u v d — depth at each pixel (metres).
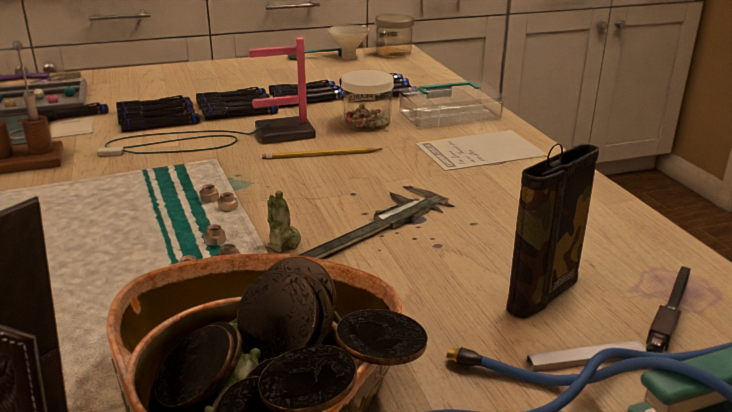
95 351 0.532
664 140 2.889
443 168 0.839
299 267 0.490
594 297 0.606
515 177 0.821
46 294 0.383
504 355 0.538
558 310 0.589
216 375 0.435
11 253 0.354
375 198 0.771
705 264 0.654
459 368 0.524
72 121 0.971
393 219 0.717
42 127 0.832
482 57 2.476
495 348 0.545
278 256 0.558
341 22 2.258
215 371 0.439
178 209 0.736
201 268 0.550
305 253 0.652
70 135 0.928
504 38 2.483
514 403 0.492
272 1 2.163
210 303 0.494
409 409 0.486
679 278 0.591
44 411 0.276
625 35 2.617
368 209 0.748
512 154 0.877
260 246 0.671
